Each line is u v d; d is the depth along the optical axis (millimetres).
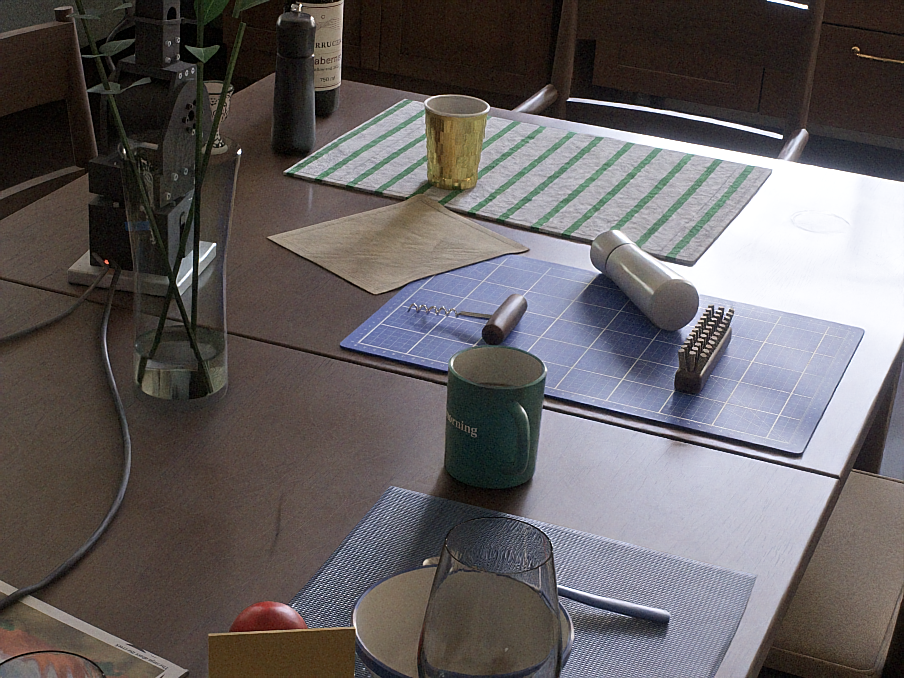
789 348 1816
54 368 1687
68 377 1673
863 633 1891
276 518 1471
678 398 1701
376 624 1267
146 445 1566
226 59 5007
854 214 2177
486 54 4689
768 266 2014
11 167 4272
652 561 1443
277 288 1881
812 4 2676
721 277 1977
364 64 4824
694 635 1353
